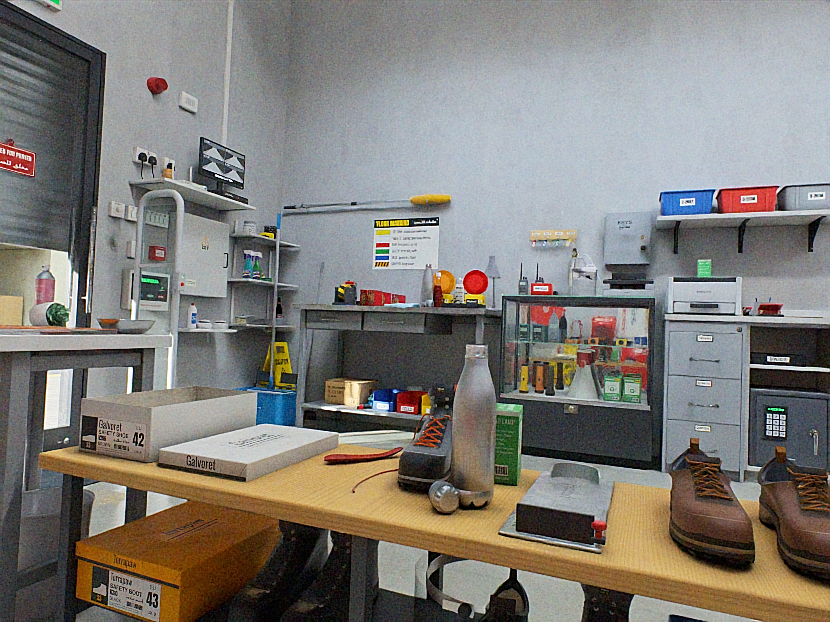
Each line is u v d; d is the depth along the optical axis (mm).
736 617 1497
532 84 3896
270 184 4558
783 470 955
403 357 4193
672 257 3491
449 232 4092
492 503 970
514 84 3947
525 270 3856
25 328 1217
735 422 2920
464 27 4118
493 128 3994
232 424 1376
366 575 902
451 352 4043
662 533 856
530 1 3928
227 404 1358
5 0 2651
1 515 1179
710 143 3436
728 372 2943
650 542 816
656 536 842
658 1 3592
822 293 3174
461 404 942
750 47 3373
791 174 3259
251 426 1444
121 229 3270
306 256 4581
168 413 1188
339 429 3936
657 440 3478
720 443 2943
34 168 2798
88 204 3076
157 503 2227
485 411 933
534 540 802
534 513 809
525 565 776
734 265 3354
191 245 3638
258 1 4362
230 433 1307
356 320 3670
